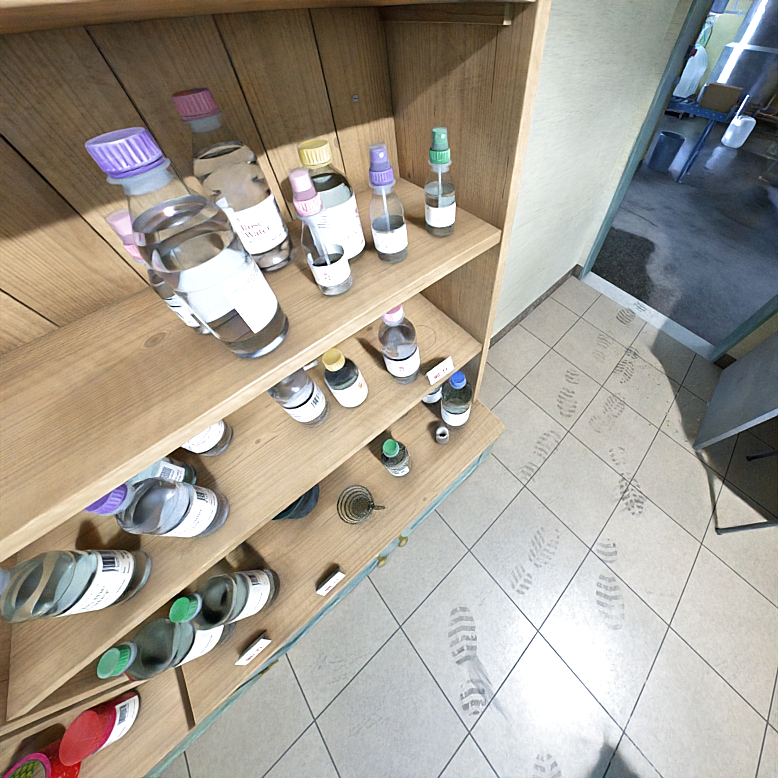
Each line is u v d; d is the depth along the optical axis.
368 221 0.443
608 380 1.458
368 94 0.414
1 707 0.264
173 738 0.425
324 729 0.683
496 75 0.300
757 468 1.139
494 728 0.689
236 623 0.539
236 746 0.652
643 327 1.689
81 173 0.253
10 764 0.387
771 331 1.218
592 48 0.735
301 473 0.470
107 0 0.095
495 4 0.248
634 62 0.941
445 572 0.945
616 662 0.773
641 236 2.339
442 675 0.765
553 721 0.695
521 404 1.381
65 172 0.245
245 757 0.640
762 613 0.825
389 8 0.336
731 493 1.080
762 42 4.066
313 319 0.314
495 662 0.784
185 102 0.224
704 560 0.936
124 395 0.248
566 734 0.677
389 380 0.594
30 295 0.270
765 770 0.609
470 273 0.546
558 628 0.835
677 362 1.521
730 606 0.844
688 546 0.969
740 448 1.200
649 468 1.165
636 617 0.844
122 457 0.211
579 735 0.675
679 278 1.992
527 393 1.419
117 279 0.322
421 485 0.744
